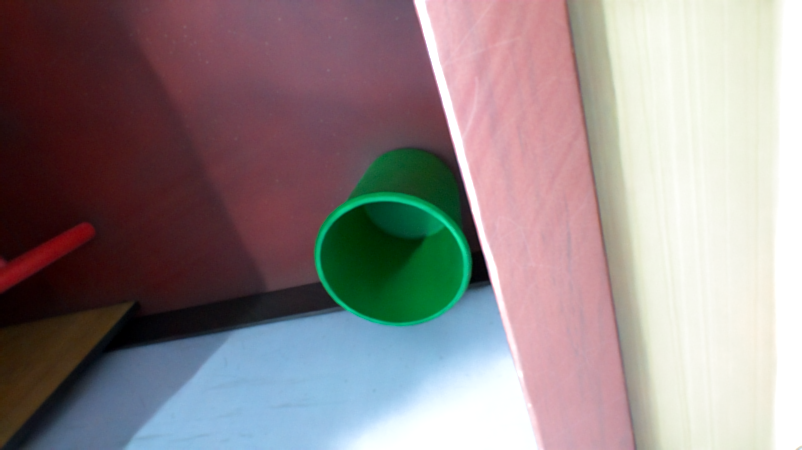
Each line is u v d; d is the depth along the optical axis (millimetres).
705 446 291
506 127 199
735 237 229
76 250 1076
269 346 909
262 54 827
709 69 198
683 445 293
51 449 846
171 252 1045
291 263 1019
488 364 710
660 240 234
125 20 830
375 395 725
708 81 200
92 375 1009
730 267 236
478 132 202
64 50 868
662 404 281
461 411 654
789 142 207
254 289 1063
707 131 209
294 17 793
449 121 203
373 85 827
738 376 265
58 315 1176
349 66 818
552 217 215
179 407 838
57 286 1132
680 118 208
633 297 251
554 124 197
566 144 200
